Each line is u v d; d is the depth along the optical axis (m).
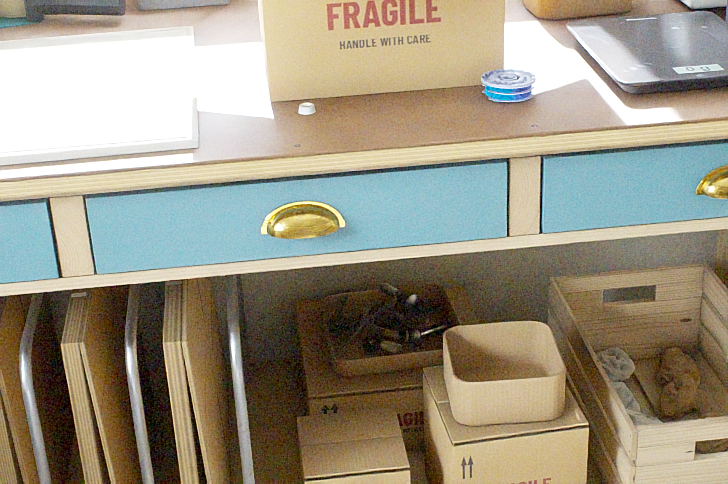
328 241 1.558
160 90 1.650
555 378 1.842
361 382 2.133
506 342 2.002
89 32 1.948
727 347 2.240
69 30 1.963
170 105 1.596
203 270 1.560
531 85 1.598
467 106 1.580
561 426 1.864
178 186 1.516
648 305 2.339
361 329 2.185
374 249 1.576
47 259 1.525
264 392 2.365
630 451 1.878
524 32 1.848
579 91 1.611
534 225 1.587
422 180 1.537
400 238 1.568
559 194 1.567
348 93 1.631
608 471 2.013
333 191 1.529
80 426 1.741
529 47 1.784
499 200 1.561
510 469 1.881
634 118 1.517
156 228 1.523
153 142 1.484
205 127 1.554
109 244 1.525
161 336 2.462
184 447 1.708
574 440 1.878
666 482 1.909
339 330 2.285
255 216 1.532
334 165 1.475
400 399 2.128
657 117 1.517
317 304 2.384
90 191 1.497
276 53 1.596
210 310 2.183
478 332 1.990
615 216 1.590
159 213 1.515
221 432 2.042
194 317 1.808
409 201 1.547
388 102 1.606
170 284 1.777
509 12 1.945
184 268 1.556
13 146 1.491
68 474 2.161
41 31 1.964
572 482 1.912
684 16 1.803
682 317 2.360
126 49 1.819
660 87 1.580
